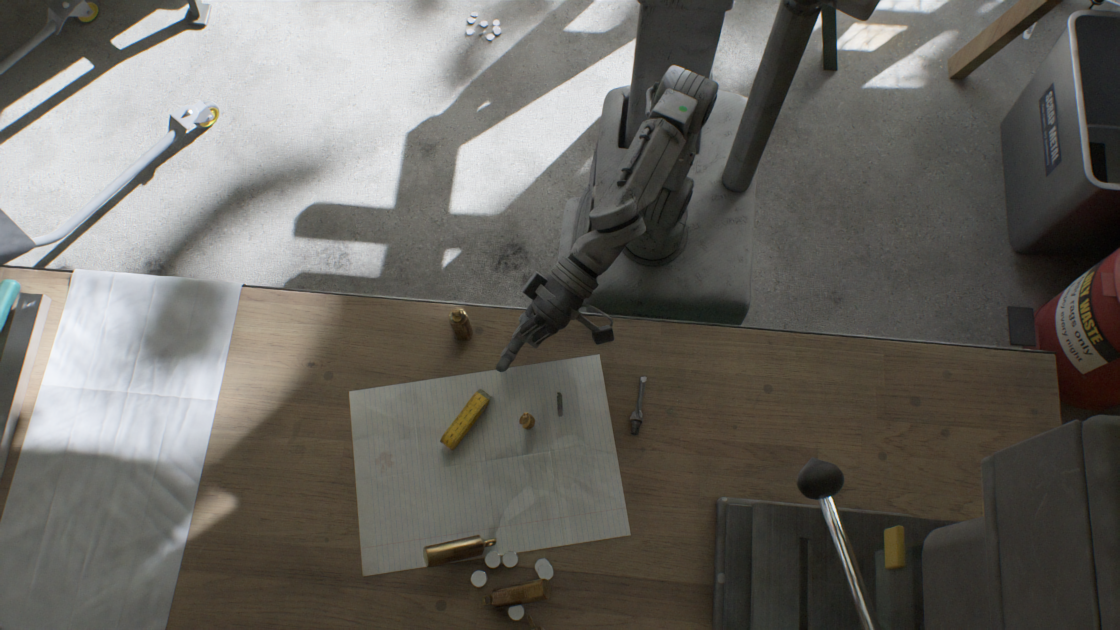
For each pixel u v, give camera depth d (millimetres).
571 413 1170
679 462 1147
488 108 2363
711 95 1165
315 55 2430
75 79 2421
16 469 1161
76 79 2421
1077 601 363
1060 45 1990
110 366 1205
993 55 2256
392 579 1106
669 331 1205
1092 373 1903
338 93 2389
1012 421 1155
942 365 1181
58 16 2386
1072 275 2173
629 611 1088
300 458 1159
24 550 1126
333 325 1218
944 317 2145
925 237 2214
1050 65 2034
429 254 2228
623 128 1747
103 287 1242
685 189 1365
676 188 1344
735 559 1071
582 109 2356
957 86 2355
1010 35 2178
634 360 1193
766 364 1187
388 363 1199
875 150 2297
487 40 2434
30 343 1200
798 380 1179
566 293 1103
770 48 1205
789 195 2260
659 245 1467
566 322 1111
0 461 1154
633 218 1100
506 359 1158
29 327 1206
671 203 1365
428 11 2470
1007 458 433
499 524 1125
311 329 1217
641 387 1172
